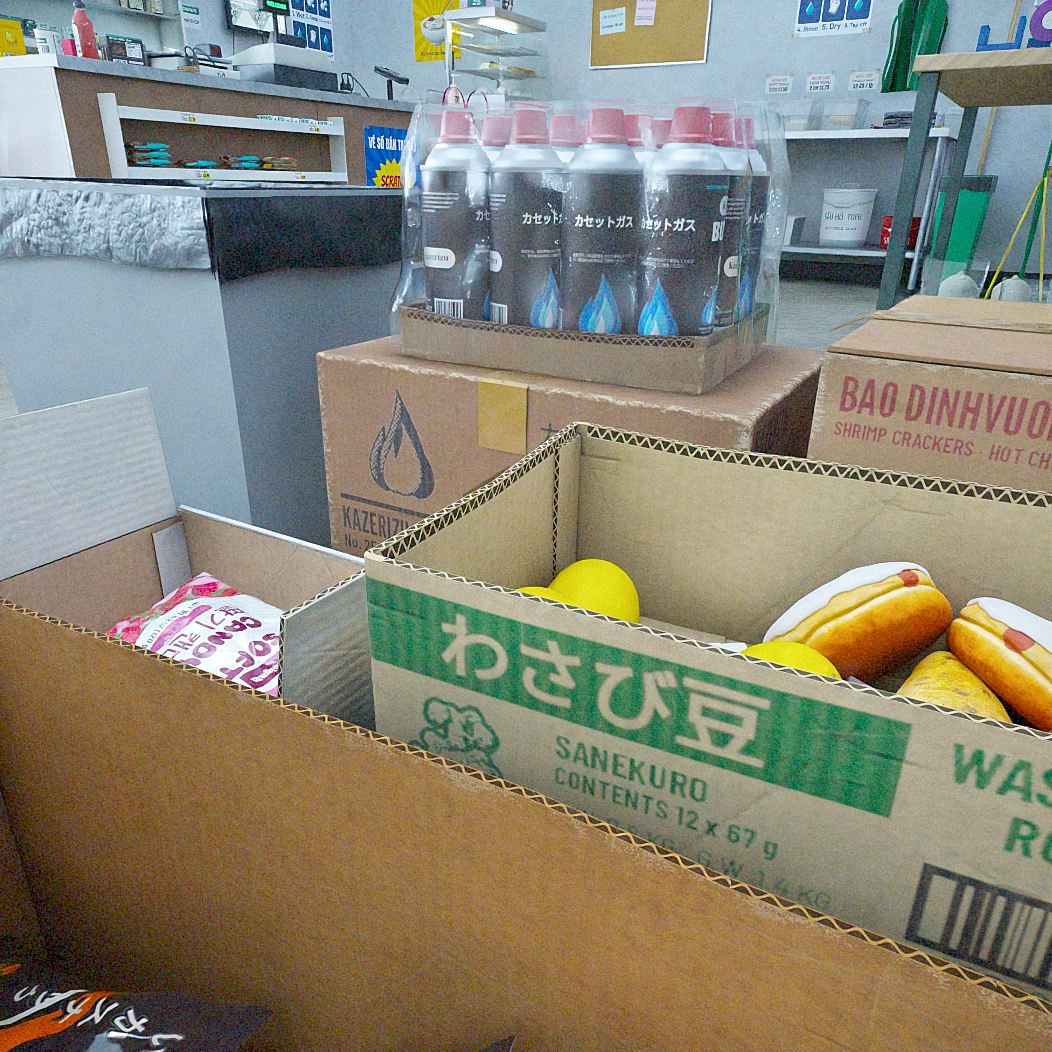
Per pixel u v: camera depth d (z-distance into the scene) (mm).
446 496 755
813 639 372
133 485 696
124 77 2930
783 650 346
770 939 230
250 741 322
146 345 841
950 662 366
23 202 833
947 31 4543
